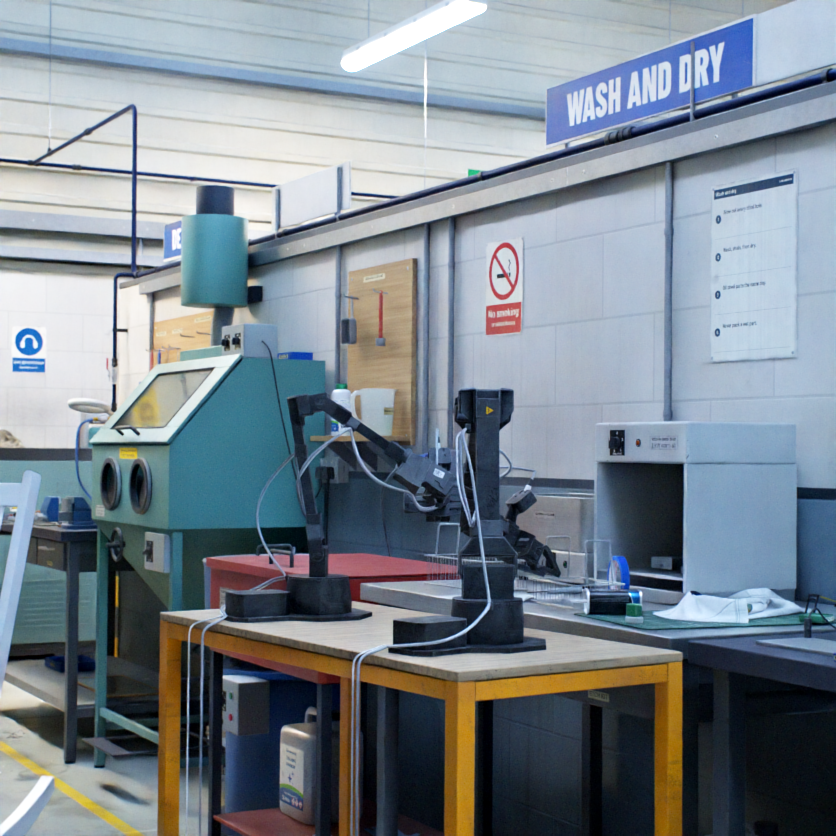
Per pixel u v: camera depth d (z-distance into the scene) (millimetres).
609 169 4152
